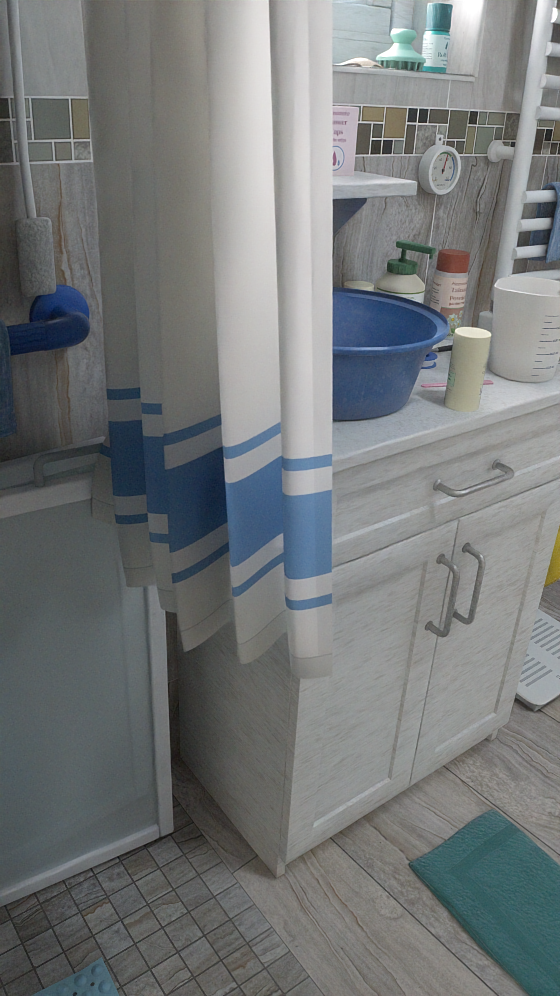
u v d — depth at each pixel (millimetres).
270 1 518
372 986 1159
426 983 1165
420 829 1420
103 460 964
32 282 942
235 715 1283
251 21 565
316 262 601
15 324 990
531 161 1450
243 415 690
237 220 616
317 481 689
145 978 1154
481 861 1351
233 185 602
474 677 1420
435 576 1181
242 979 1160
